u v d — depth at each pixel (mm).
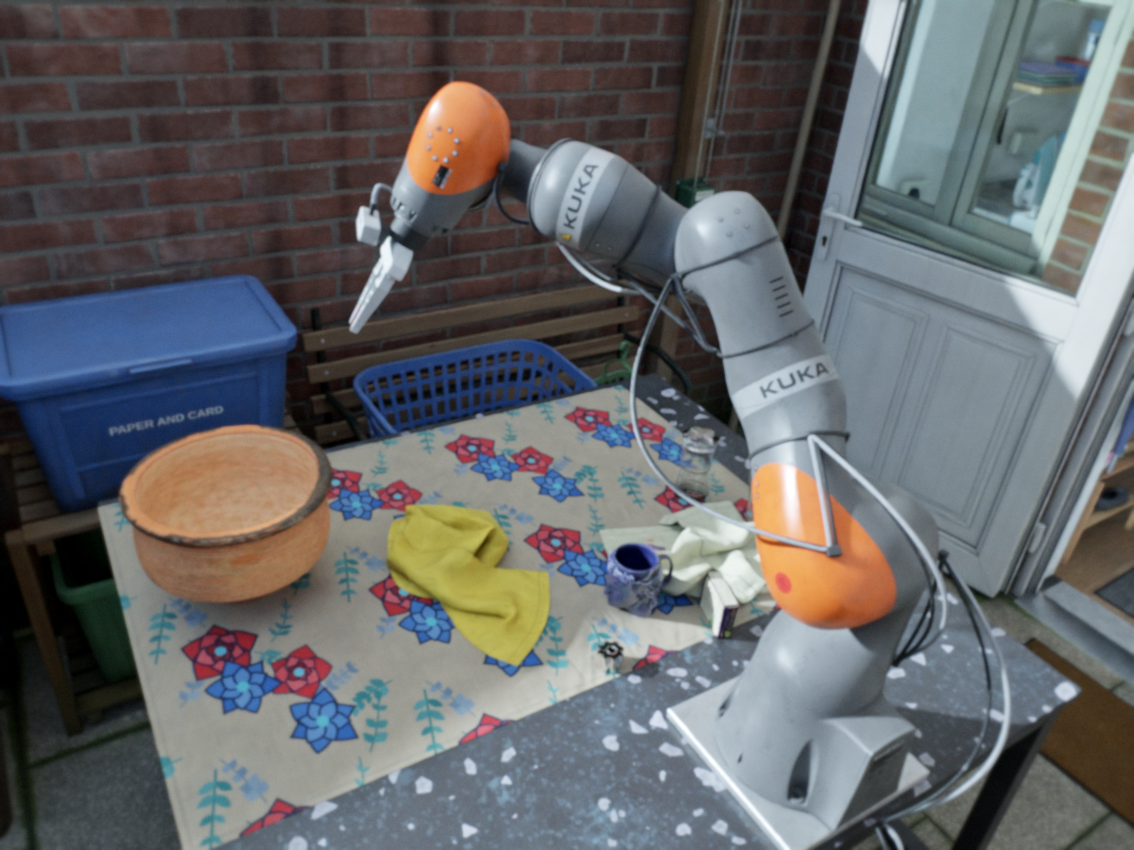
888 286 2736
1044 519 2700
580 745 1268
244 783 1171
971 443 2694
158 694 1285
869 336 2834
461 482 1804
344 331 2368
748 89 2869
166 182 2066
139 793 2001
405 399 2459
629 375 2821
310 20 2066
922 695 1401
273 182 2199
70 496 1887
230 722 1253
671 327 3092
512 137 1292
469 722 1287
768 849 1149
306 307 2405
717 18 2580
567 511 1747
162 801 1989
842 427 1076
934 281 2606
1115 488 3113
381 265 1299
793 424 1065
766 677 1178
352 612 1461
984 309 2524
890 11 2455
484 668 1379
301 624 1429
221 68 2013
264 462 1539
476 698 1326
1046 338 2431
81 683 2168
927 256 2606
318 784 1179
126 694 2151
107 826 1926
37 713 2165
